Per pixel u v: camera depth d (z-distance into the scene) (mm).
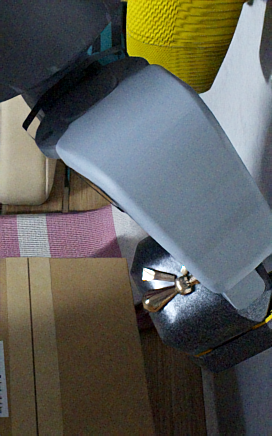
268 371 890
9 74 438
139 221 402
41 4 427
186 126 398
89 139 425
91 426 944
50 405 964
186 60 908
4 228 1355
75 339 1040
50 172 1408
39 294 1094
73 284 1109
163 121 402
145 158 397
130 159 399
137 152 399
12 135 1361
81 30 435
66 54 434
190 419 1119
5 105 1343
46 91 509
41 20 428
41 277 1116
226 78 1231
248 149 1063
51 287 1104
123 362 1014
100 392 980
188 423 1114
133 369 1006
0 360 1011
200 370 1182
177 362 1192
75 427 943
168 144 397
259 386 922
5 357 1016
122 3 2544
